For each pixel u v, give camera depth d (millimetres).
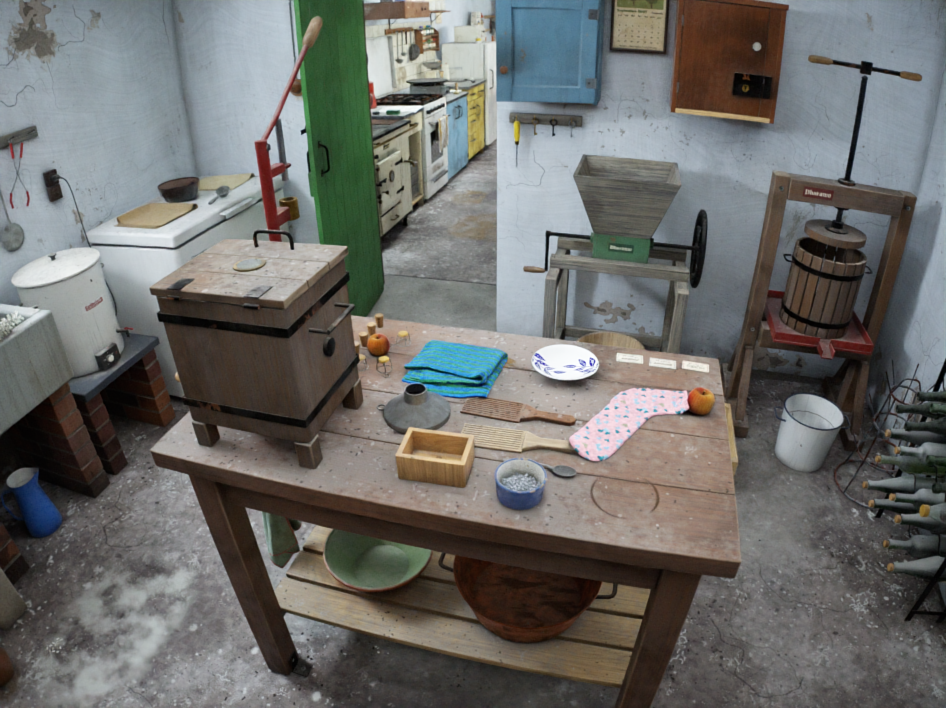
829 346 2229
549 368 1383
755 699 1495
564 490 1062
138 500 2209
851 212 2412
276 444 1178
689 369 1386
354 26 2833
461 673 1629
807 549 1952
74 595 1800
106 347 2234
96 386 2144
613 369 1395
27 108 2047
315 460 1108
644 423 1220
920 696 1408
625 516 1003
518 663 1406
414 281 3897
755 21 1975
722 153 2457
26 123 2060
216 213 2520
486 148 7235
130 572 1906
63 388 2006
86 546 1991
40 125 2130
